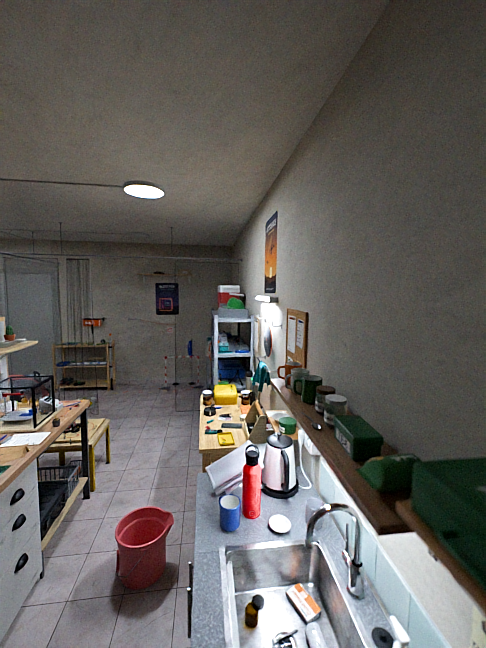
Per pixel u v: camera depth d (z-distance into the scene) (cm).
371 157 92.0
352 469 70.9
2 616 144.7
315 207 138.1
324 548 101.8
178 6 85.6
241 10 86.5
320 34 94.2
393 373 81.1
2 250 502.8
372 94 91.6
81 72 112.3
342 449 79.7
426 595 69.3
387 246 83.8
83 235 461.7
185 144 166.4
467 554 37.0
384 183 85.3
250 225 332.5
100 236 468.2
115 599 170.3
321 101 127.1
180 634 153.6
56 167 201.4
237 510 108.3
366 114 94.9
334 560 97.6
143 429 374.5
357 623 79.2
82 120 144.4
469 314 58.0
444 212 64.0
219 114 137.5
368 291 93.4
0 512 142.6
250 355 295.1
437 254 65.9
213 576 91.5
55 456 312.5
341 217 111.9
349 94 106.1
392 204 81.6
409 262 74.8
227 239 477.9
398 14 79.6
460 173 60.1
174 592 174.6
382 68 86.5
